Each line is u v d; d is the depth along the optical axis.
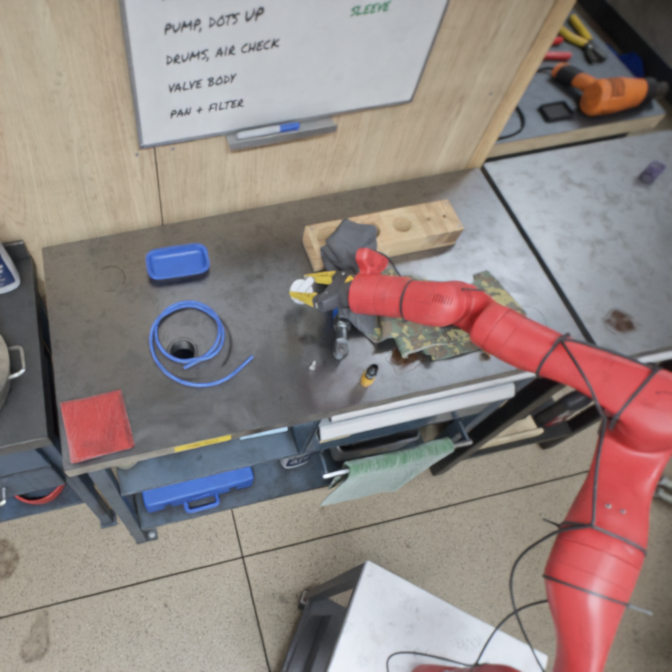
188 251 1.125
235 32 0.830
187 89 0.896
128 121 0.939
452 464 1.724
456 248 1.130
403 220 1.117
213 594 1.689
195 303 1.068
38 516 1.803
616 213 1.168
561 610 0.621
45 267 1.119
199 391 0.988
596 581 0.593
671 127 2.609
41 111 0.885
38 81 0.840
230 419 0.963
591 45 1.404
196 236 1.152
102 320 1.059
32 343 1.062
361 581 0.966
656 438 0.595
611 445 0.668
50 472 1.177
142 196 1.099
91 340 1.039
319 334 1.040
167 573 1.718
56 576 1.718
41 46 0.795
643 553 0.596
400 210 1.118
